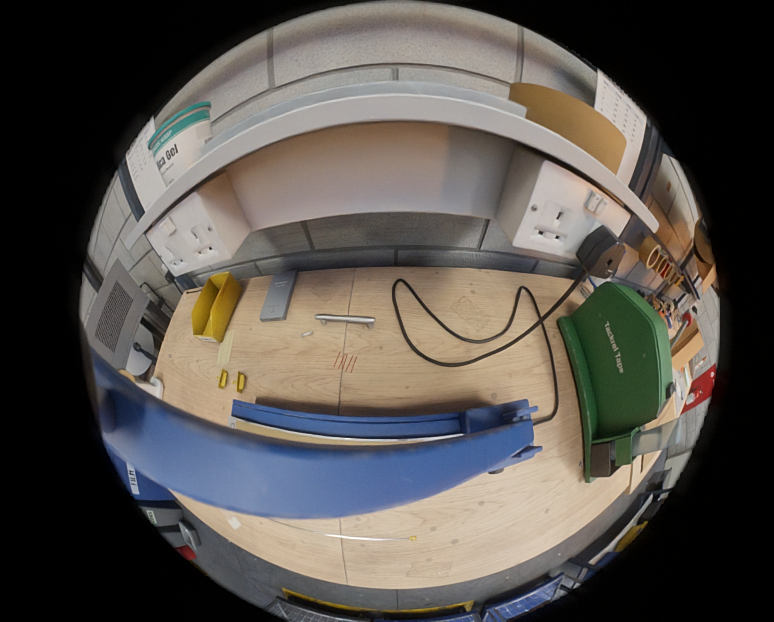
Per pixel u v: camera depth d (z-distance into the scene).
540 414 0.287
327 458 0.058
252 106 0.134
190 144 0.064
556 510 0.168
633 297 0.193
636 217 0.209
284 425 0.228
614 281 0.545
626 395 0.172
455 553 0.155
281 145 0.101
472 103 0.055
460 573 0.121
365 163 0.131
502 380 0.328
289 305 0.412
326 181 0.141
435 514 0.208
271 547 0.129
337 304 0.412
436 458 0.086
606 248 0.103
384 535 0.185
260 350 0.353
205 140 0.082
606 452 0.159
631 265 0.435
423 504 0.219
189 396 0.273
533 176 0.097
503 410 0.221
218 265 0.484
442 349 0.362
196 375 0.305
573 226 0.119
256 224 0.166
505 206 0.147
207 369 0.318
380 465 0.069
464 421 0.223
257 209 0.151
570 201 0.100
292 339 0.368
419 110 0.063
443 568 0.135
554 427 0.269
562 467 0.221
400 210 0.174
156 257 0.344
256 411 0.233
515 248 0.491
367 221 0.435
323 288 0.436
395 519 0.204
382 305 0.411
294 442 0.066
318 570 0.118
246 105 0.126
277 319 0.387
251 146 0.064
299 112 0.055
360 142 0.113
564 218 0.115
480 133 0.101
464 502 0.216
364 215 0.421
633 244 0.289
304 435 0.215
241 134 0.053
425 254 0.530
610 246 0.099
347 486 0.056
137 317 0.249
